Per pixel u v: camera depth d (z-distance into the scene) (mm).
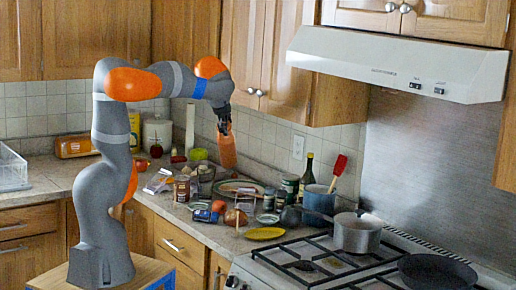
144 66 3398
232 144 2722
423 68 1817
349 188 2741
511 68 1765
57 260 3056
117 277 2369
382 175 2577
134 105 3752
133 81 2122
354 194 2721
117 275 2370
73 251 2320
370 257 2439
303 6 2394
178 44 3129
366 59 1983
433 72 1787
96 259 2327
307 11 2368
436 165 2360
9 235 2862
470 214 2265
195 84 2321
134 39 3304
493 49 1776
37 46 3035
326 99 2448
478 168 2220
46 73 3071
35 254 2963
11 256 2898
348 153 2723
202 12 2932
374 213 2635
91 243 2342
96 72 2194
